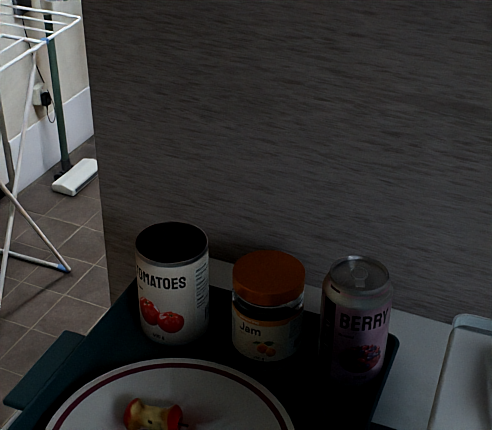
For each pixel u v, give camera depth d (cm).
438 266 94.4
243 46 90.7
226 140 97.9
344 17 84.2
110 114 103.3
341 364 80.0
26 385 80.1
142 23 94.7
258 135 95.7
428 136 86.9
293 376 84.5
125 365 82.7
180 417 76.5
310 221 98.7
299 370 85.2
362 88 87.3
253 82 92.5
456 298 95.5
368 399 81.4
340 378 81.0
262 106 93.5
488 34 79.1
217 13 90.0
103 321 88.2
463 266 93.0
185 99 97.4
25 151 362.8
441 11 79.9
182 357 86.7
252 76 92.1
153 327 87.3
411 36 82.3
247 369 85.3
